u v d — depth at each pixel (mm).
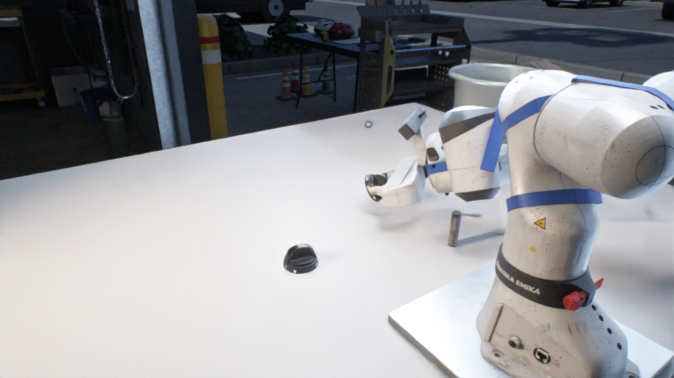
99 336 701
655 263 898
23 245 927
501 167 851
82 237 956
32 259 883
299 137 1546
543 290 589
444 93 3518
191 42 2640
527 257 592
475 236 980
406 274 854
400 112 1837
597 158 455
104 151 3559
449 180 944
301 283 825
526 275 598
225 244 939
